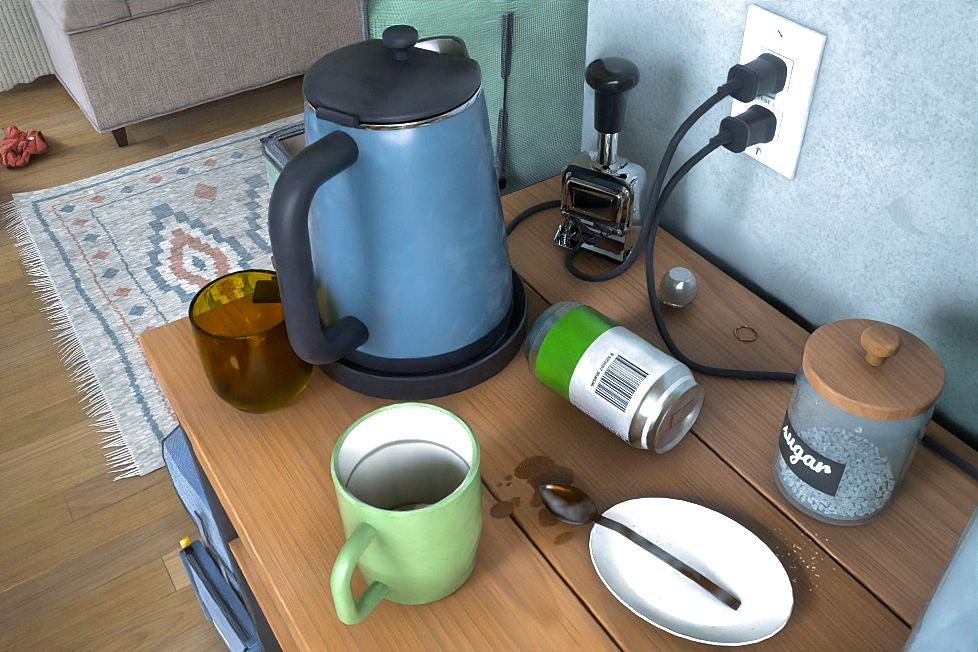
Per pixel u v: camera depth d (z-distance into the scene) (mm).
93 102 2521
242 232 2330
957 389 645
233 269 2212
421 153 568
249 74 2739
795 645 517
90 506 1680
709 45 724
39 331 2061
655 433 588
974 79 547
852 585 545
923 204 611
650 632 525
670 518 578
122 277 2198
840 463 540
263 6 2649
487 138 610
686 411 612
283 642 803
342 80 578
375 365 666
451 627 530
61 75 2774
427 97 562
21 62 2919
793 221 719
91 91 2501
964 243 596
